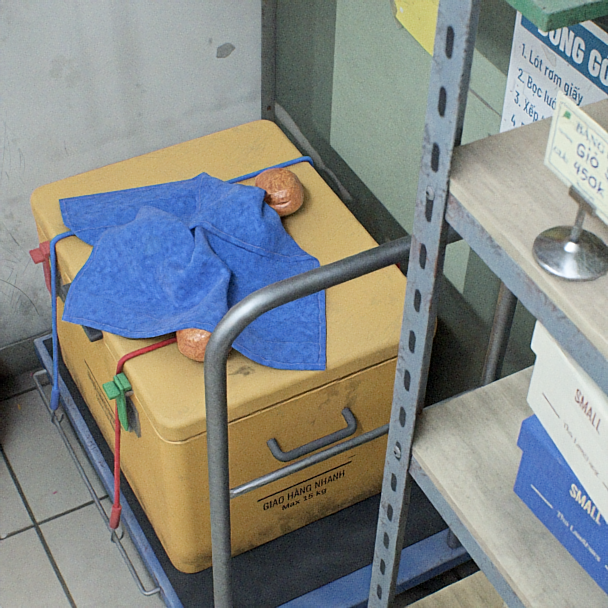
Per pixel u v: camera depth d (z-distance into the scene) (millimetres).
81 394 2076
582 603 1022
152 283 1707
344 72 1918
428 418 1161
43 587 2007
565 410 983
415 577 1854
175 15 1977
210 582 1825
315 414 1703
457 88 848
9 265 2149
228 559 1560
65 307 1731
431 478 1122
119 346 1654
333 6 1876
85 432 2022
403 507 1275
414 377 1073
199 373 1622
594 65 1347
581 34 1349
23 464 2184
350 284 1752
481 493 1101
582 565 1045
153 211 1743
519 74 1484
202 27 2021
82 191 1877
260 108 2204
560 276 833
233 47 2080
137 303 1703
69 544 2069
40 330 2292
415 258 994
